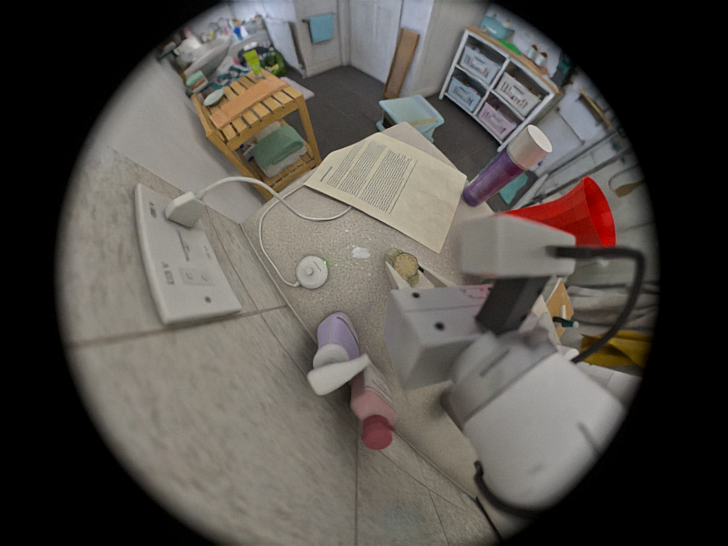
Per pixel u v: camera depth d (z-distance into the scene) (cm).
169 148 17.7
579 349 58.1
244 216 39.9
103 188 5.1
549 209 12.6
